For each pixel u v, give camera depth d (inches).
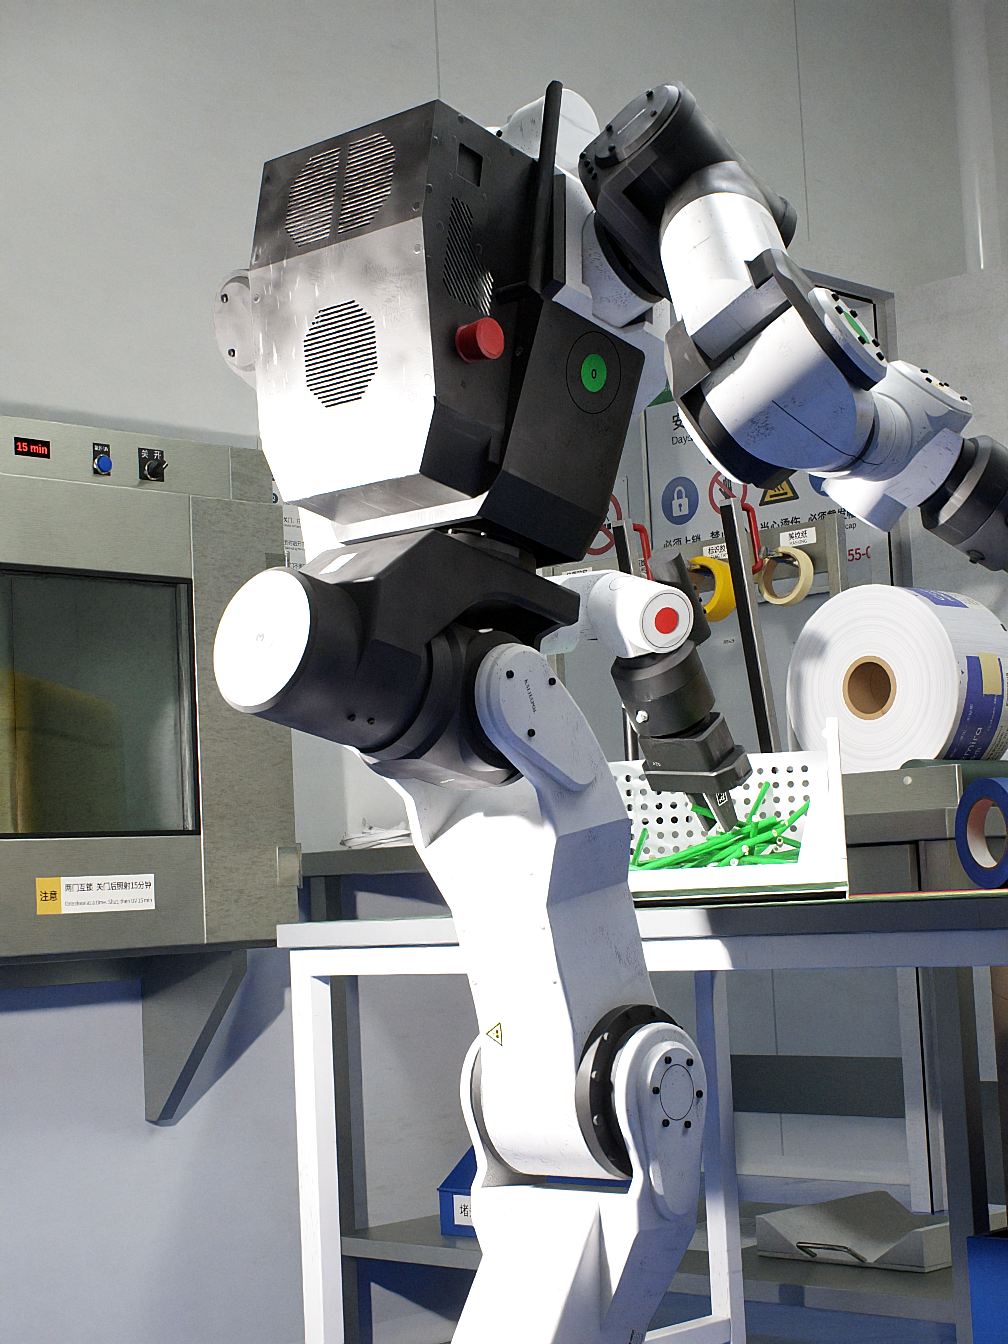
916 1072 204.79
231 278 79.94
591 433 72.12
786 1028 234.52
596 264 70.94
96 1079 138.60
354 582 67.53
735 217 65.06
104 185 145.87
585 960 72.99
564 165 76.40
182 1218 142.16
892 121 212.93
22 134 141.67
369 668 66.76
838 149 206.05
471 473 69.41
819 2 206.22
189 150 151.24
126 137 147.54
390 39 165.96
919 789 123.23
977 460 70.14
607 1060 72.46
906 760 127.62
